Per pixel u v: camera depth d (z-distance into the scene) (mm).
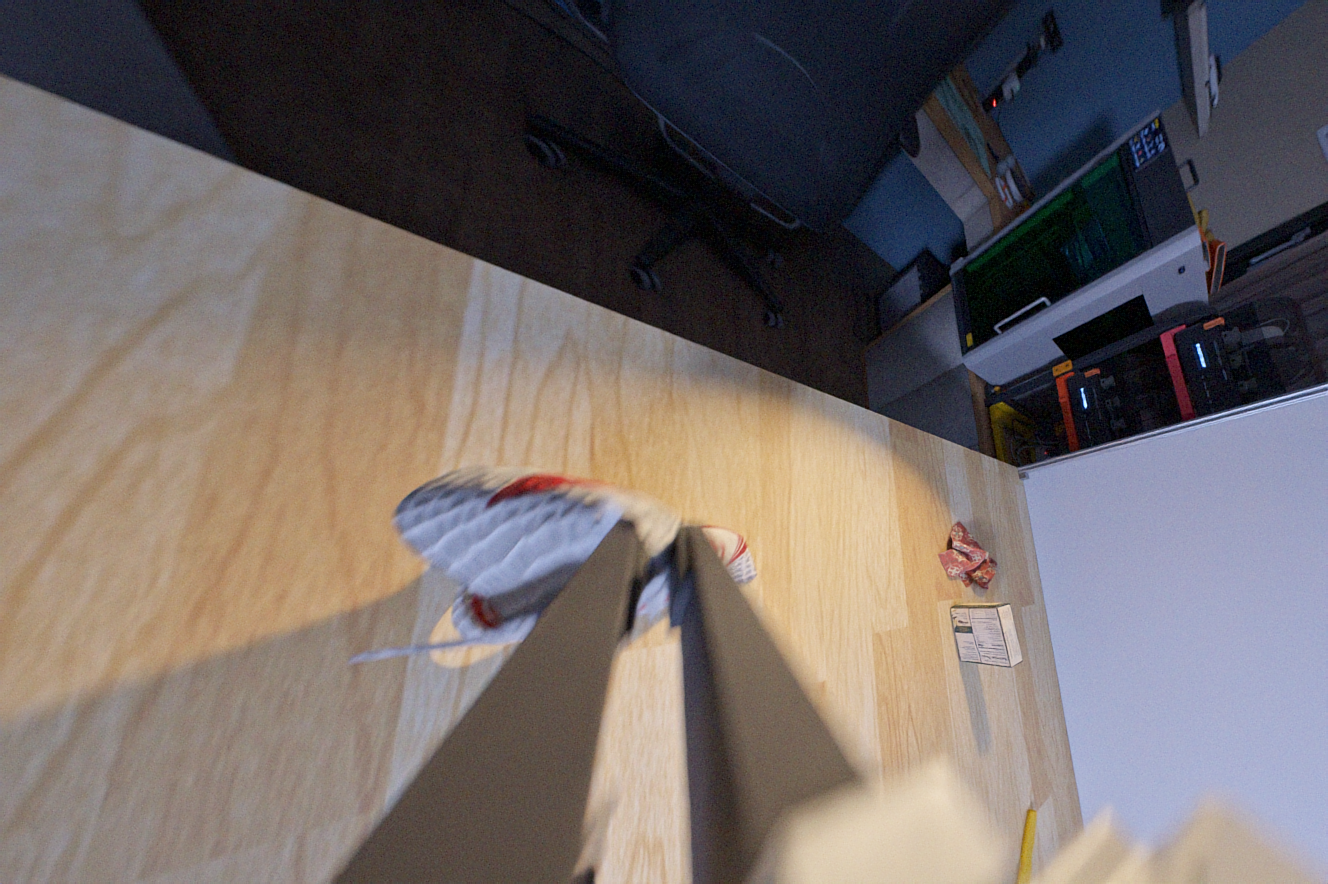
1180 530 624
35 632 133
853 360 1585
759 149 757
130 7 351
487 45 865
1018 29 1145
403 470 200
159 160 168
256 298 179
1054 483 782
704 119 705
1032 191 1599
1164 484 645
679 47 612
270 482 172
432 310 221
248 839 152
